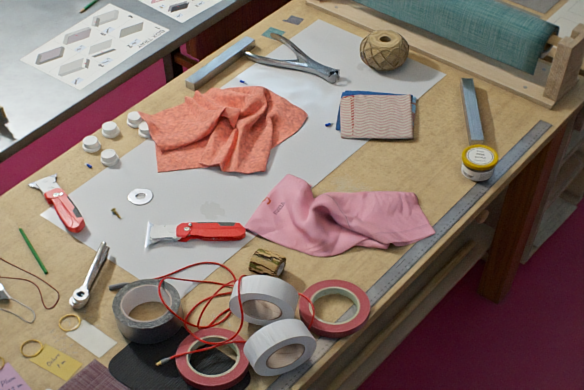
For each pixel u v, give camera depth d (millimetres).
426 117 1852
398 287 1555
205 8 2069
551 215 2619
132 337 1468
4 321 1512
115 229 1649
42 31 2017
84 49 1969
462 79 1896
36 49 1971
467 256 2355
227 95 1868
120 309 1466
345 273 1577
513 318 2499
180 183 1727
